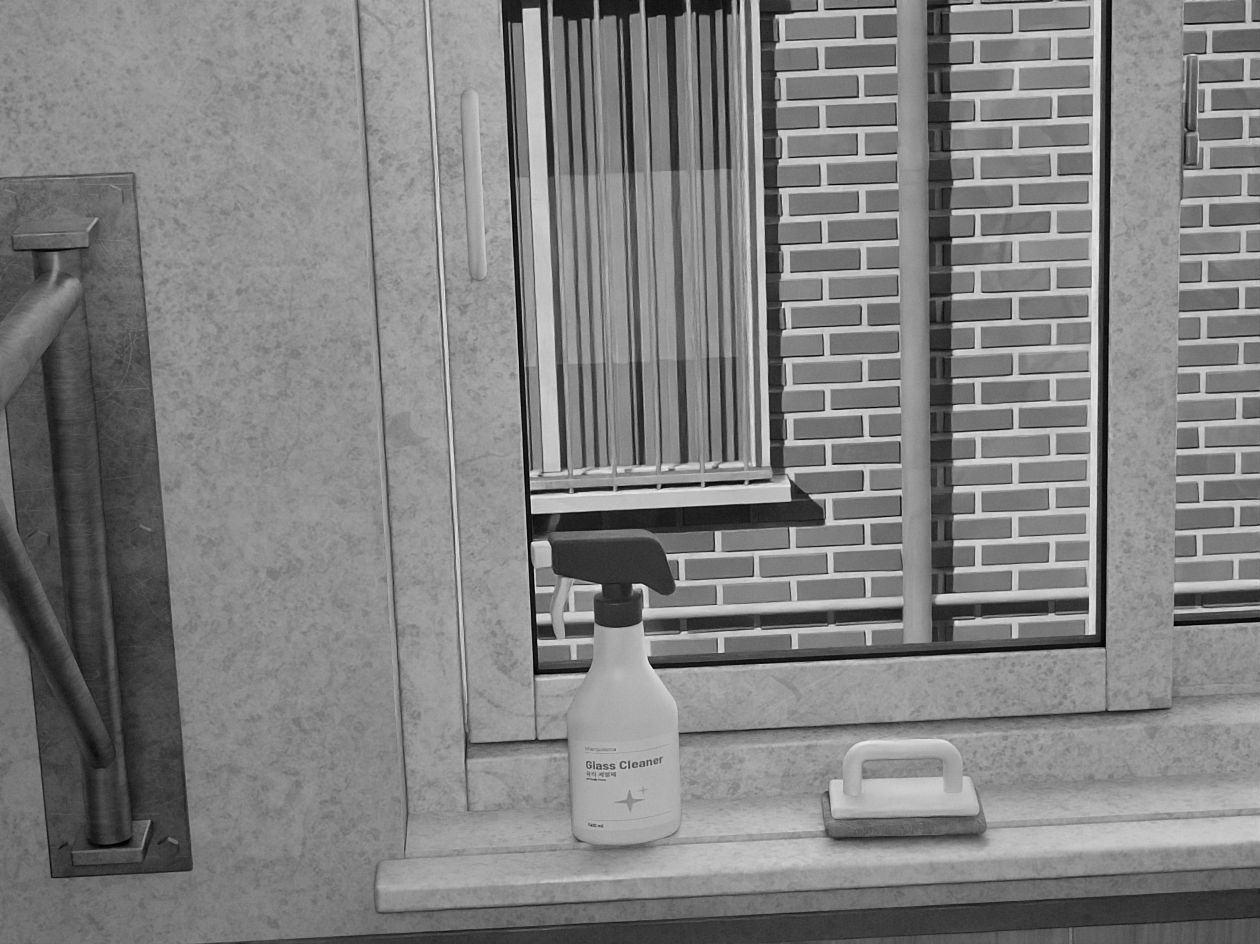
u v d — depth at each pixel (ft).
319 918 6.496
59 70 5.953
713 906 6.533
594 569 6.293
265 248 6.074
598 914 6.525
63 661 5.637
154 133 5.997
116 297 6.061
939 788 6.527
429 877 6.343
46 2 5.914
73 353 5.936
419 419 6.427
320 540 6.254
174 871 6.421
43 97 5.966
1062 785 6.708
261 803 6.414
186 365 6.135
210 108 5.989
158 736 6.332
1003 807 6.588
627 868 6.352
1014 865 6.361
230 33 5.948
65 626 6.253
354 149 6.026
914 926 6.548
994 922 6.554
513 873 6.348
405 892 6.312
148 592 6.241
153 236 6.056
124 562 6.220
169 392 6.149
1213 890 6.575
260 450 6.193
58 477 6.015
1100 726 6.711
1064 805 6.586
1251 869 6.569
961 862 6.354
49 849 6.393
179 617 6.287
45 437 6.137
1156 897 6.557
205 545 6.245
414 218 6.303
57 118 5.980
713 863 6.361
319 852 6.452
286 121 6.003
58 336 5.919
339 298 6.111
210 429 6.175
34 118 5.977
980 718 6.793
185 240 6.062
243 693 6.342
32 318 5.444
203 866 6.449
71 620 6.103
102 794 6.196
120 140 5.998
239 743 6.373
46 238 5.849
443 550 6.513
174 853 6.388
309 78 5.981
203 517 6.228
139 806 6.375
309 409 6.174
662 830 6.458
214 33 5.947
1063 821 6.516
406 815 6.649
